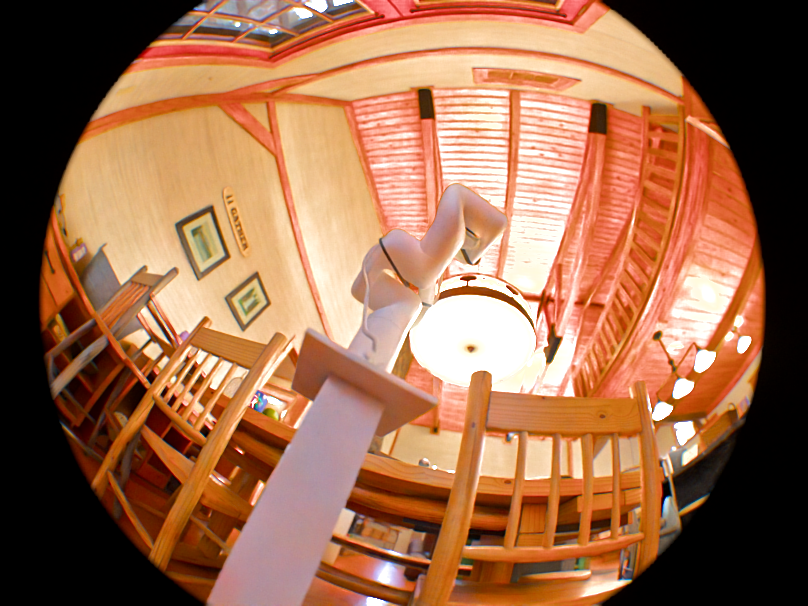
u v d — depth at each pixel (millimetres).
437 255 547
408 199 4516
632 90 1087
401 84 2359
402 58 1371
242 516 405
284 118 2065
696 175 908
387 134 3483
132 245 973
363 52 1240
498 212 562
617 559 2286
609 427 354
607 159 2673
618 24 324
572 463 5805
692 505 352
